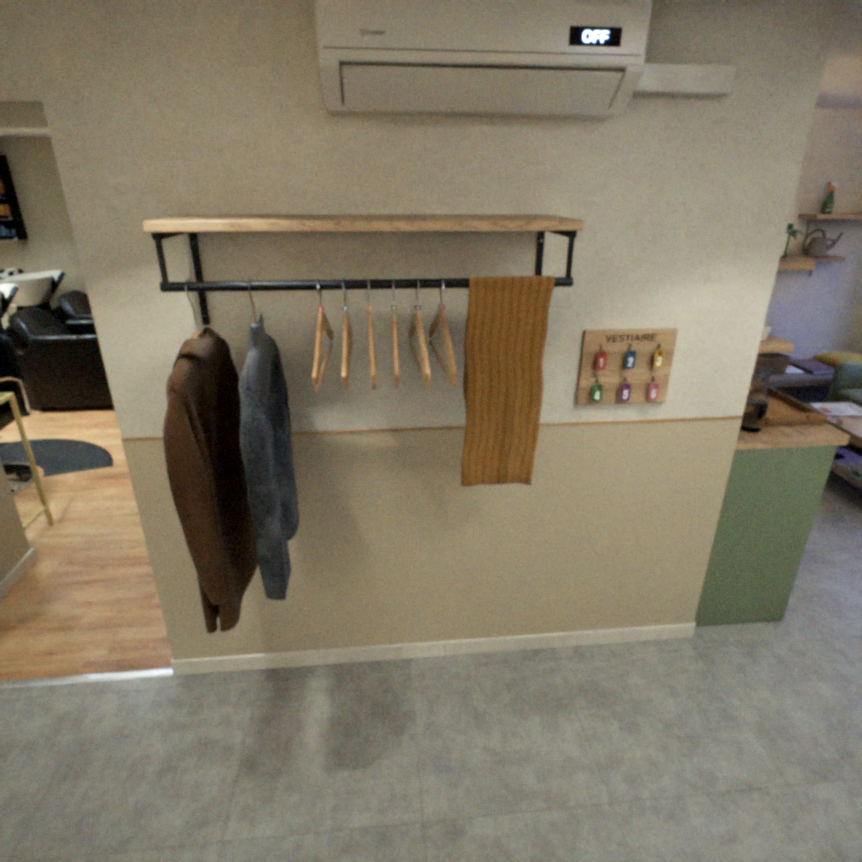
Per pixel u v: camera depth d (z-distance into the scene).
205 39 1.461
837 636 2.470
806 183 4.233
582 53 1.382
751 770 1.903
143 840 1.694
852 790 1.841
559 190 1.691
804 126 1.688
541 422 1.990
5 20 1.406
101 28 1.431
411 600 2.241
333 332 1.793
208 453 1.412
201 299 1.702
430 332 1.696
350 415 1.909
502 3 1.326
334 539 2.095
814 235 4.396
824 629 2.509
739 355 1.963
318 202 1.640
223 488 1.645
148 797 1.813
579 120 1.622
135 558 2.968
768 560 2.409
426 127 1.591
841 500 3.537
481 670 2.292
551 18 1.348
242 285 1.421
